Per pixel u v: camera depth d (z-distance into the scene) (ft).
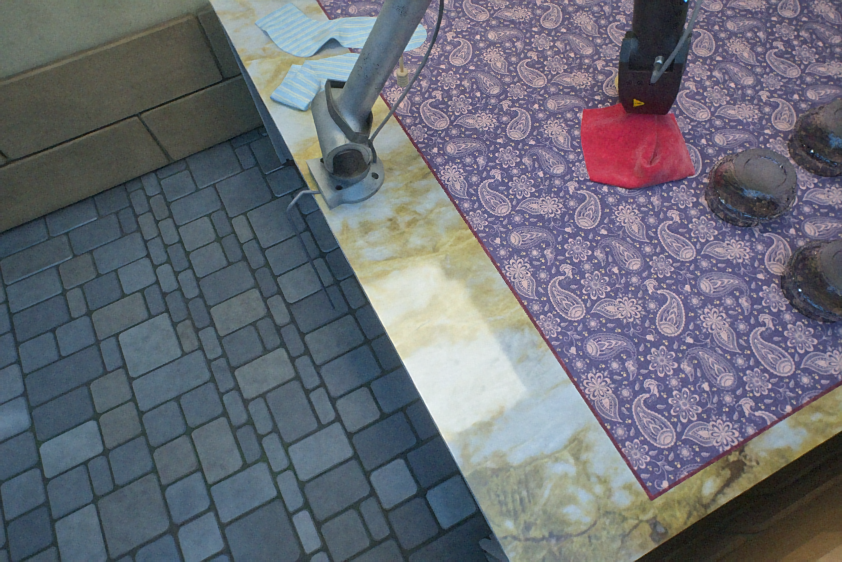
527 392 2.209
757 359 2.232
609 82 2.922
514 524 1.997
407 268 2.474
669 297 2.365
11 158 4.768
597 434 2.127
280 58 3.090
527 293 2.396
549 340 2.298
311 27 3.182
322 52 3.099
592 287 2.398
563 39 3.075
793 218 2.517
